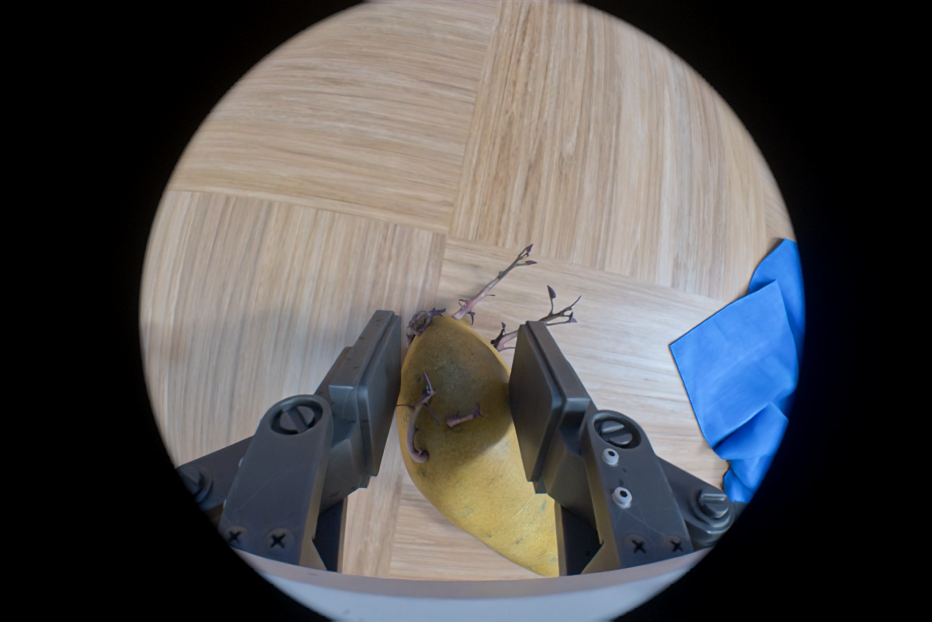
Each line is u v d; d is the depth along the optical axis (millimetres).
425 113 140
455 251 140
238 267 127
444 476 87
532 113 148
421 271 138
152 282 119
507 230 144
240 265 127
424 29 141
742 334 161
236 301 126
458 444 88
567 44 153
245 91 128
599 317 149
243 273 127
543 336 82
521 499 93
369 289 135
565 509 60
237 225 127
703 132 164
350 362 61
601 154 152
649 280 154
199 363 123
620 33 159
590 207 150
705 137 164
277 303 129
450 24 144
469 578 137
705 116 165
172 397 120
